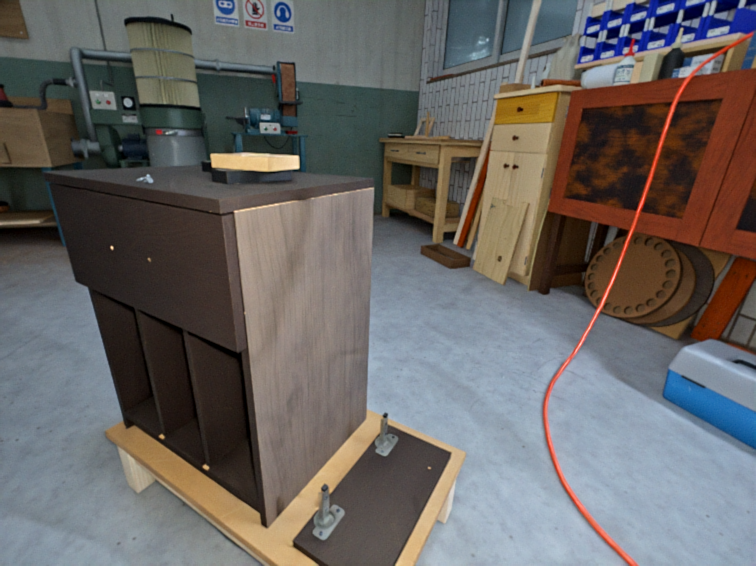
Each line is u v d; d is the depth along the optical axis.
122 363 0.743
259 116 2.876
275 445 0.563
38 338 1.413
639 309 1.655
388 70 3.502
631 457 0.958
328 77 3.342
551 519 0.792
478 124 2.888
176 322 0.514
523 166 1.967
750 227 1.130
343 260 0.613
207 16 2.888
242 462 0.657
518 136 1.978
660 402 1.169
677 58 1.304
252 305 0.460
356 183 0.597
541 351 1.436
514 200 2.054
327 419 0.681
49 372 1.218
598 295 1.814
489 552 0.724
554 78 1.962
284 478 0.603
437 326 1.604
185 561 0.693
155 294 0.521
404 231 3.263
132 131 2.977
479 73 2.815
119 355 0.735
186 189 0.448
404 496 0.637
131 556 0.698
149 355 0.644
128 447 0.737
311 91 3.333
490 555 0.719
